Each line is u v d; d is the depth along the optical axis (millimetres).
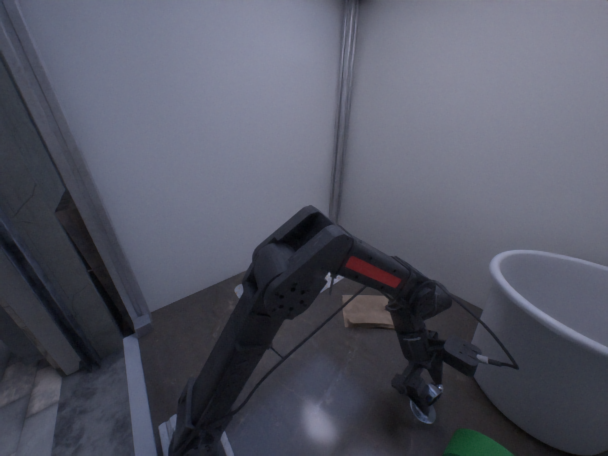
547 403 363
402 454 385
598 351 282
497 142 552
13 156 875
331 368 515
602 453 391
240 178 690
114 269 517
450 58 577
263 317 244
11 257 932
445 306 409
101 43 410
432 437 407
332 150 919
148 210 555
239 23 544
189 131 554
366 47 736
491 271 429
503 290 385
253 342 255
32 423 1070
